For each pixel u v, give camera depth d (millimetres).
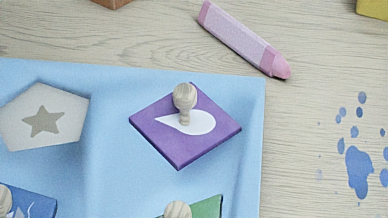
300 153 534
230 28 608
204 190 494
